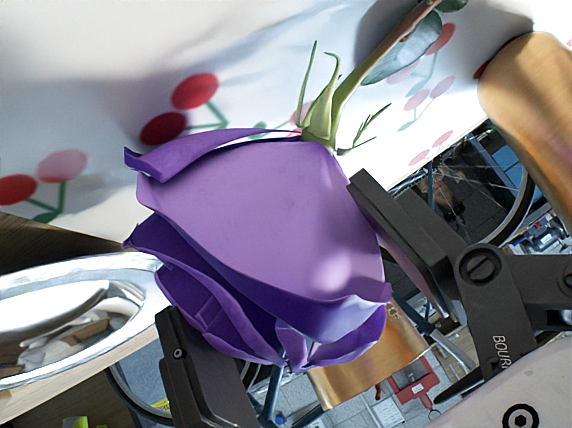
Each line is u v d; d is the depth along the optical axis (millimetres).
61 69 131
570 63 235
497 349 86
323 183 143
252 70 173
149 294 258
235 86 176
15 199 167
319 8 162
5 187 159
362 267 138
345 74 205
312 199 137
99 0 119
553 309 91
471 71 272
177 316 135
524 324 86
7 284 174
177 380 119
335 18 171
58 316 275
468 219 3392
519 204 1371
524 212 1355
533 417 67
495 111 265
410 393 2978
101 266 199
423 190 3295
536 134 240
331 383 269
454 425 75
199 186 136
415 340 273
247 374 1542
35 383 380
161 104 164
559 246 3055
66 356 290
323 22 169
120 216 212
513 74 249
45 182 168
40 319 267
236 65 166
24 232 189
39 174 162
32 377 290
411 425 3077
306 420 1416
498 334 88
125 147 161
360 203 130
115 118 158
